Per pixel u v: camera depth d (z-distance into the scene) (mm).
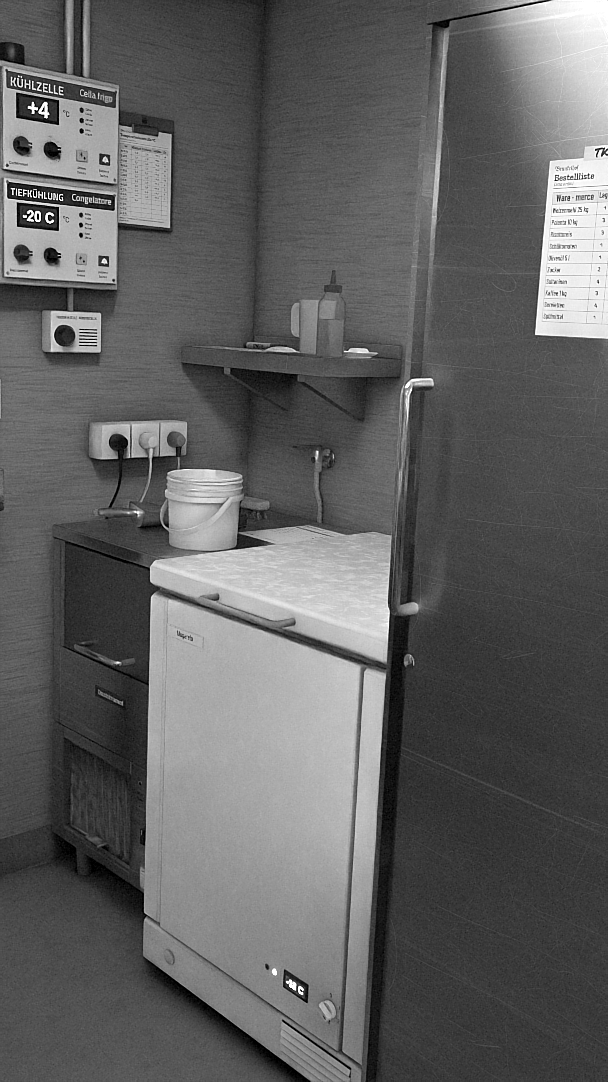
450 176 1538
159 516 2592
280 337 2853
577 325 1416
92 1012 2212
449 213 1545
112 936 2480
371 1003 1815
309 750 1895
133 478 2773
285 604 1908
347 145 2638
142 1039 2138
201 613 2076
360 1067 1890
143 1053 2099
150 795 2255
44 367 2560
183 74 2673
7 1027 2156
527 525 1501
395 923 1754
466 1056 1673
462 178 1524
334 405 2641
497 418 1520
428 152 1572
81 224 2457
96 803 2609
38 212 2384
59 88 2371
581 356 1417
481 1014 1644
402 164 2523
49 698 2719
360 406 2670
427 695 1660
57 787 2694
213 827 2112
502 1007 1614
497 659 1559
